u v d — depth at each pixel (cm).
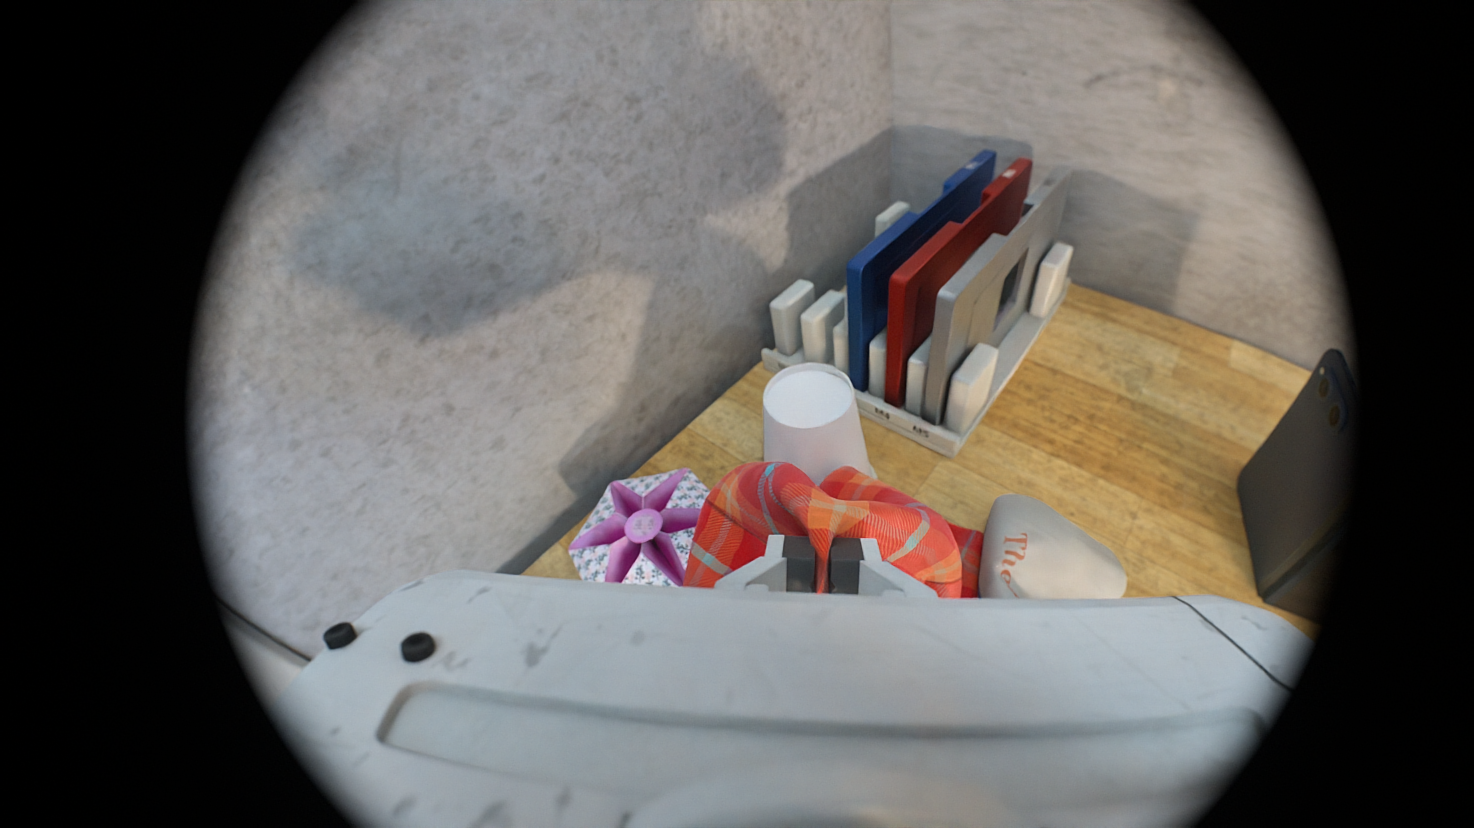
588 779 6.7
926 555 18.3
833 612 10.3
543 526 35.0
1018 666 8.6
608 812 5.9
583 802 6.0
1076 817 5.6
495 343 27.0
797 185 40.7
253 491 19.9
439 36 18.7
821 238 46.3
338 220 18.9
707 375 42.0
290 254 18.0
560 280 28.5
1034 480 32.0
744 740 7.5
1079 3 31.0
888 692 8.1
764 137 35.7
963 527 30.6
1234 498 28.8
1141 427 33.5
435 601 10.3
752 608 10.4
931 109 43.8
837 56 37.6
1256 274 34.2
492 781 6.2
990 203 33.6
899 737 7.5
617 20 24.2
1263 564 24.7
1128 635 9.2
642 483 29.6
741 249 38.8
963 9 36.5
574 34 23.0
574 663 8.7
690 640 9.4
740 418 39.1
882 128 46.3
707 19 28.0
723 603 10.6
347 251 19.7
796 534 20.5
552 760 6.9
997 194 33.9
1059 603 10.5
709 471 36.0
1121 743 7.0
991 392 36.4
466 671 8.3
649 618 10.1
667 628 9.8
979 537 27.2
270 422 19.6
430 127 20.2
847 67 39.0
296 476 21.4
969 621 10.0
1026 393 36.9
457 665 8.4
